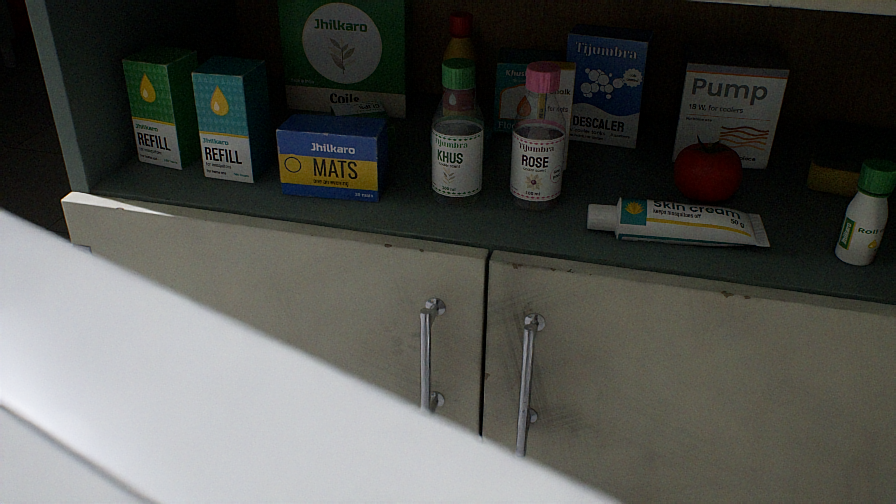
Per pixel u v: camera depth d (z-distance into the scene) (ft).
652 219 2.162
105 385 0.287
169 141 2.491
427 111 2.937
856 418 2.108
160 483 0.250
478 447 0.266
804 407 2.129
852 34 2.639
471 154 2.268
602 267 2.114
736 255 2.156
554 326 2.190
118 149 2.527
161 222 2.334
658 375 2.188
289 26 2.780
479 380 2.343
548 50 2.737
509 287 2.163
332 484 0.251
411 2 2.757
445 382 2.376
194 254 2.363
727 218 2.148
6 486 0.249
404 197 2.401
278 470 0.255
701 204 2.385
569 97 2.437
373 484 0.251
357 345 2.386
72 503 0.244
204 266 2.377
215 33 2.986
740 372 2.123
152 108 2.456
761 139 2.526
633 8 2.760
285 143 2.321
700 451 2.279
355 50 2.784
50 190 5.780
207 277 2.394
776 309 2.010
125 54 2.497
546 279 2.124
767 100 2.463
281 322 2.412
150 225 2.349
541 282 2.132
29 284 0.338
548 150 2.233
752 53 2.529
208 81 2.331
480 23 2.908
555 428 2.362
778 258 2.146
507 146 2.699
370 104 2.775
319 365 0.301
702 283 2.058
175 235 2.346
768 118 2.490
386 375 2.416
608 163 2.602
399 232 2.240
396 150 2.665
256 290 2.374
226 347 0.305
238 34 3.150
